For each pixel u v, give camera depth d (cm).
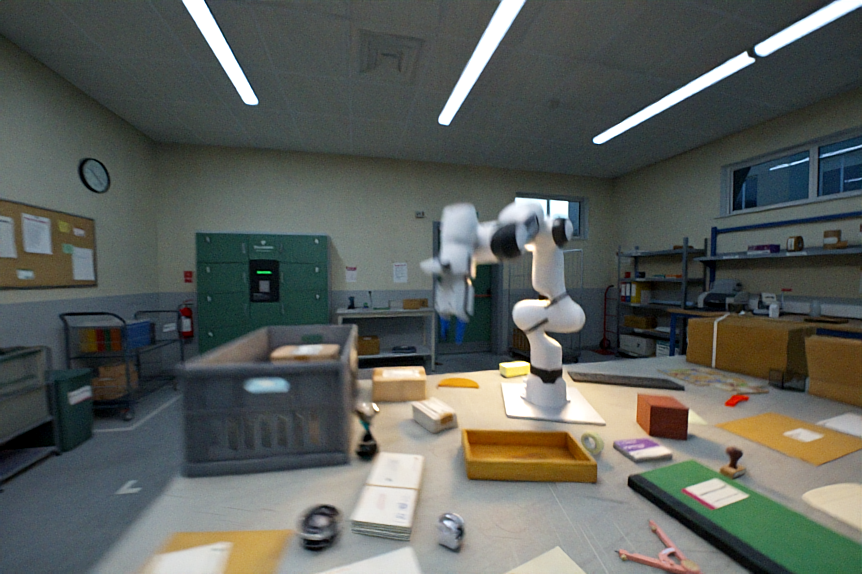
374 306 426.7
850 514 55.0
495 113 305.2
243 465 70.4
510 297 473.1
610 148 385.1
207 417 69.6
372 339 381.8
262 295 347.6
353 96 275.0
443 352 474.2
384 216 423.9
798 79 239.3
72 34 190.6
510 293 472.8
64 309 239.8
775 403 109.1
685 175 390.9
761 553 46.2
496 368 403.5
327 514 53.3
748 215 326.0
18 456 178.8
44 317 222.6
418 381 114.7
